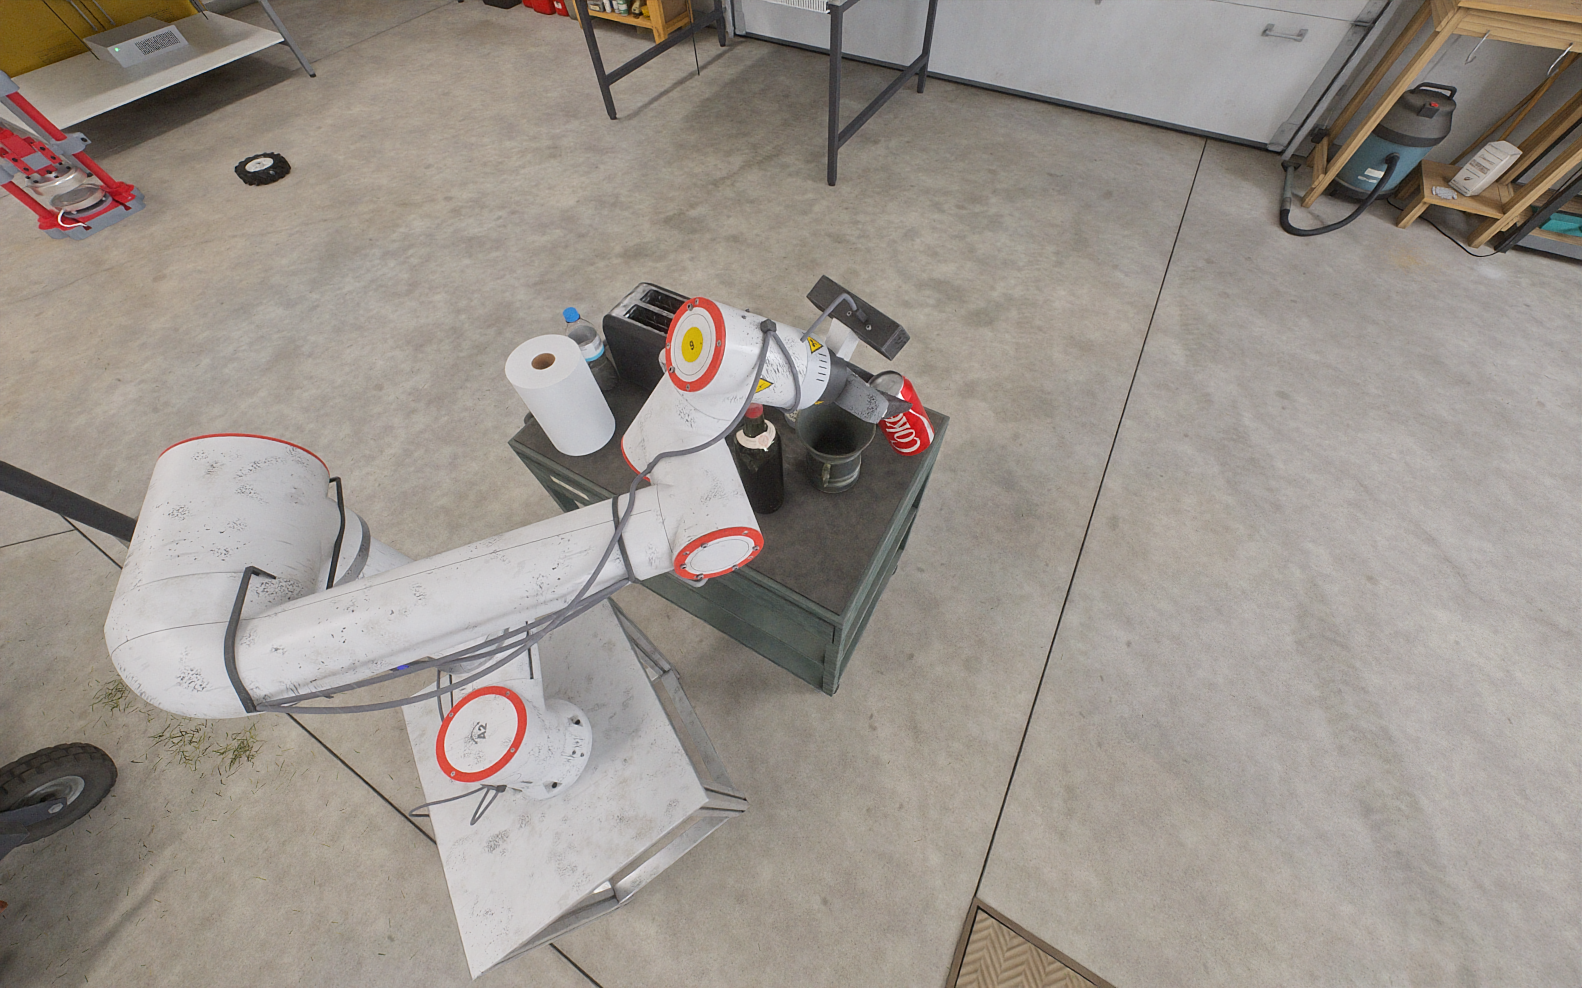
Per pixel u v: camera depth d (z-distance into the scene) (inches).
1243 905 51.75
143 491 79.34
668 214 114.33
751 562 37.89
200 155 131.03
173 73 135.03
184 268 107.46
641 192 118.97
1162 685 62.47
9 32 138.21
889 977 49.47
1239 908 51.64
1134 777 57.60
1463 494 75.10
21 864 55.27
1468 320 93.20
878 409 22.12
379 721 61.93
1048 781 57.54
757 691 62.93
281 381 90.61
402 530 75.10
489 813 33.65
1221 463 78.54
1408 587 68.15
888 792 57.27
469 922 30.83
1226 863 53.51
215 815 57.27
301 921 52.40
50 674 65.44
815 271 103.42
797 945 50.78
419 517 76.16
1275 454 79.20
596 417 41.22
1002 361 90.06
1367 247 104.26
